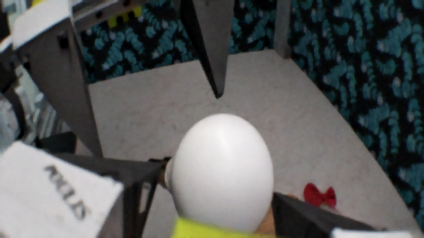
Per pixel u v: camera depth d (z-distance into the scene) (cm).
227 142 10.1
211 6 14.8
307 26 76.7
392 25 42.6
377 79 50.7
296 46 85.3
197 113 67.0
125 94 73.3
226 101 70.8
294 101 71.3
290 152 57.1
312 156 56.1
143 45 78.6
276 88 75.9
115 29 72.7
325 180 50.9
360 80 57.0
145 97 72.1
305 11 76.1
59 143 51.1
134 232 8.3
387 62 46.4
